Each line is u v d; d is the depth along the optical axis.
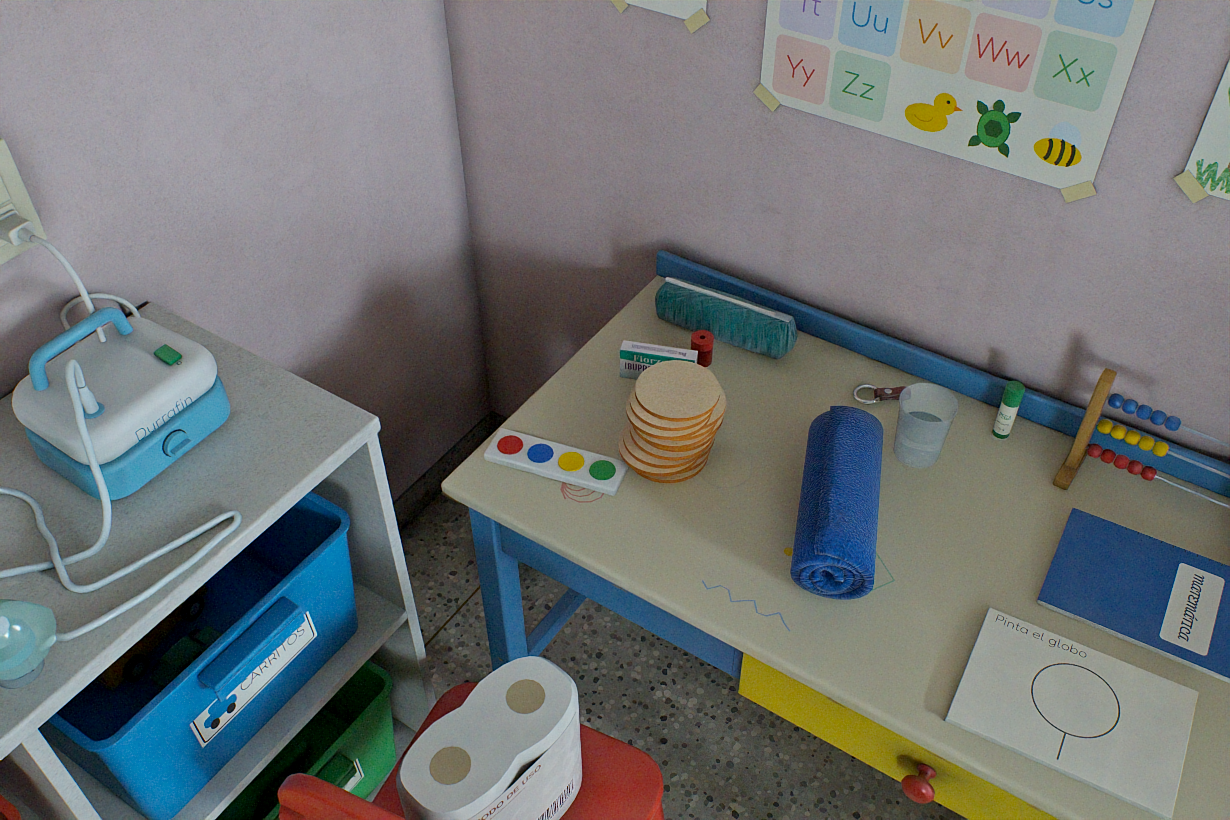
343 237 1.566
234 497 1.088
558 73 1.514
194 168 1.301
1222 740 1.074
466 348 1.949
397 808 1.292
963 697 1.099
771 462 1.340
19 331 1.188
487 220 1.781
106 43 1.145
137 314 1.276
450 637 1.827
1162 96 1.094
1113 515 1.279
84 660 0.955
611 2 1.395
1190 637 1.149
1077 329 1.301
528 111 1.587
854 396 1.417
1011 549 1.243
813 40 1.267
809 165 1.374
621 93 1.473
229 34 1.270
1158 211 1.165
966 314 1.375
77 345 1.115
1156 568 1.214
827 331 1.488
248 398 1.190
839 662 1.138
